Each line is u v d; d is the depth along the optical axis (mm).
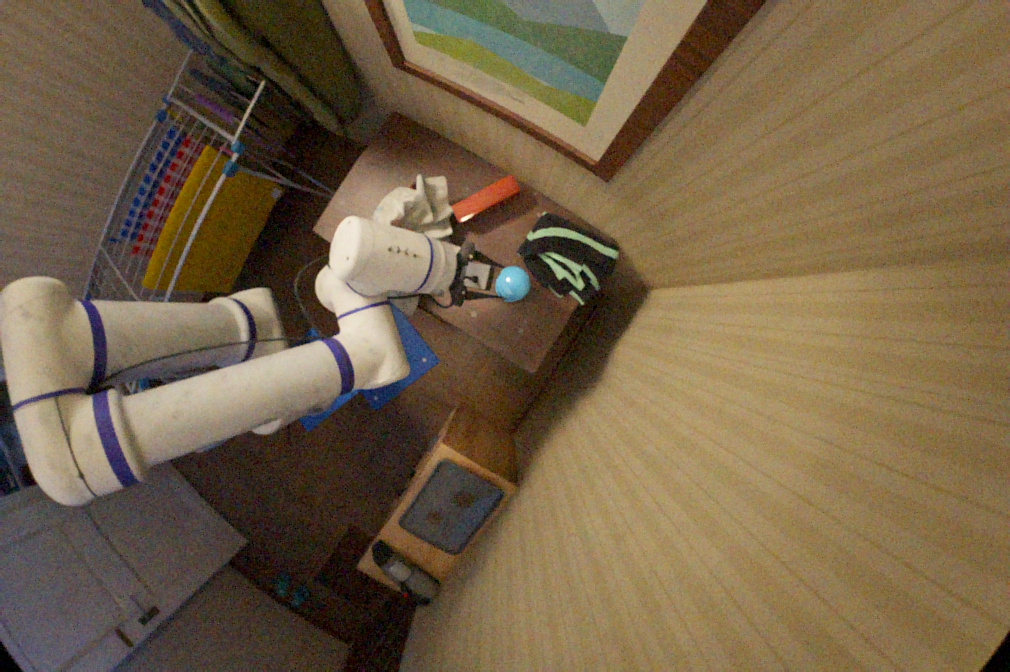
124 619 571
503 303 936
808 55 186
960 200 142
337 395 564
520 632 546
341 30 597
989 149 82
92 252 840
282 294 1736
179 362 495
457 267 663
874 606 112
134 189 938
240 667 979
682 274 853
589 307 1736
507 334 934
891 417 217
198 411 366
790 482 306
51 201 560
